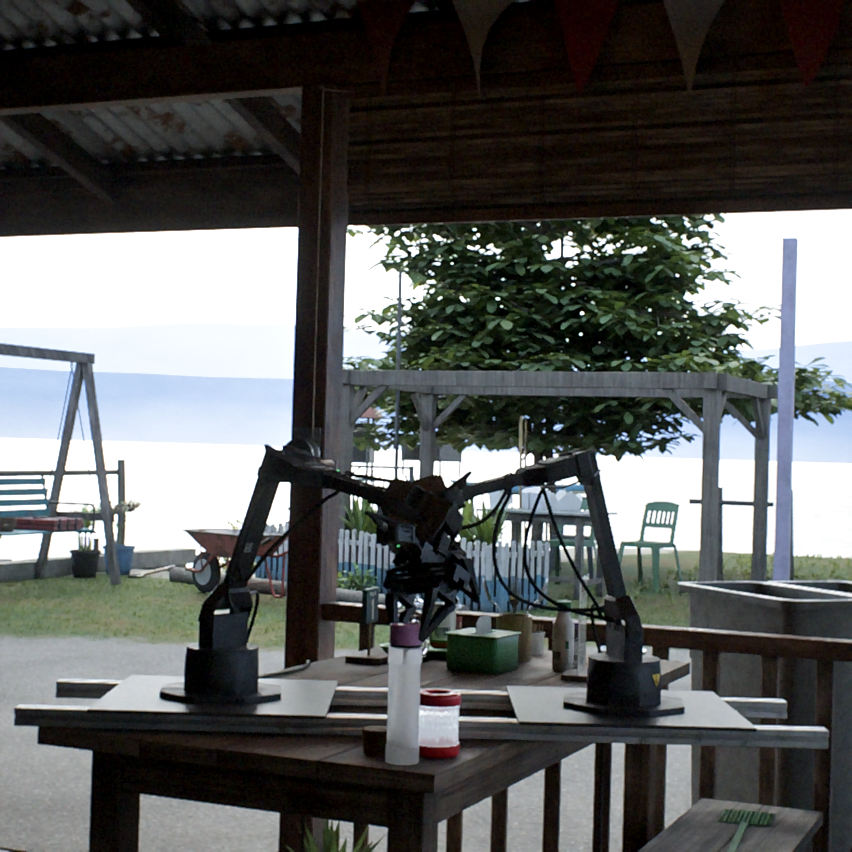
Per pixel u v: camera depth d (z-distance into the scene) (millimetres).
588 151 3849
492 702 2845
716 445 12196
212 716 2547
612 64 3819
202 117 5098
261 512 2663
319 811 2433
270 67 4196
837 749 3800
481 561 11913
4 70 4550
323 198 4104
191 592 12764
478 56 3853
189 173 5401
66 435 13490
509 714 2805
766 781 3645
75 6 4524
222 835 4865
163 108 5073
